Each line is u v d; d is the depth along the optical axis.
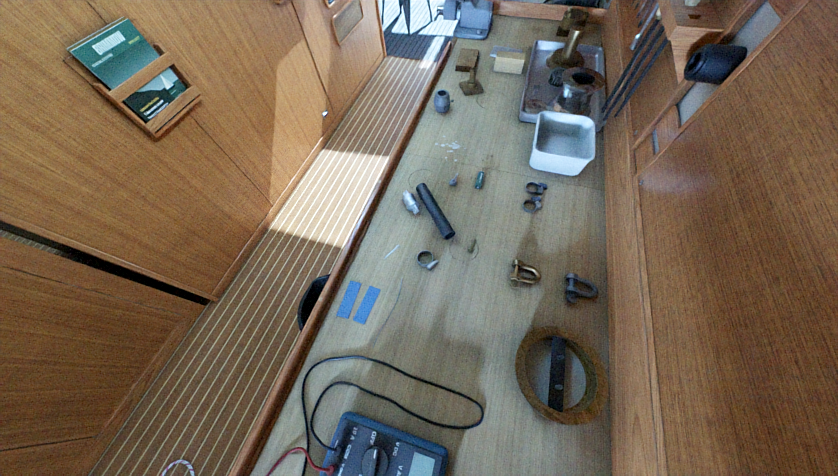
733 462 0.234
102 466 1.120
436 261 0.532
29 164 0.761
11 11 0.679
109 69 0.844
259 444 0.404
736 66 0.346
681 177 0.382
